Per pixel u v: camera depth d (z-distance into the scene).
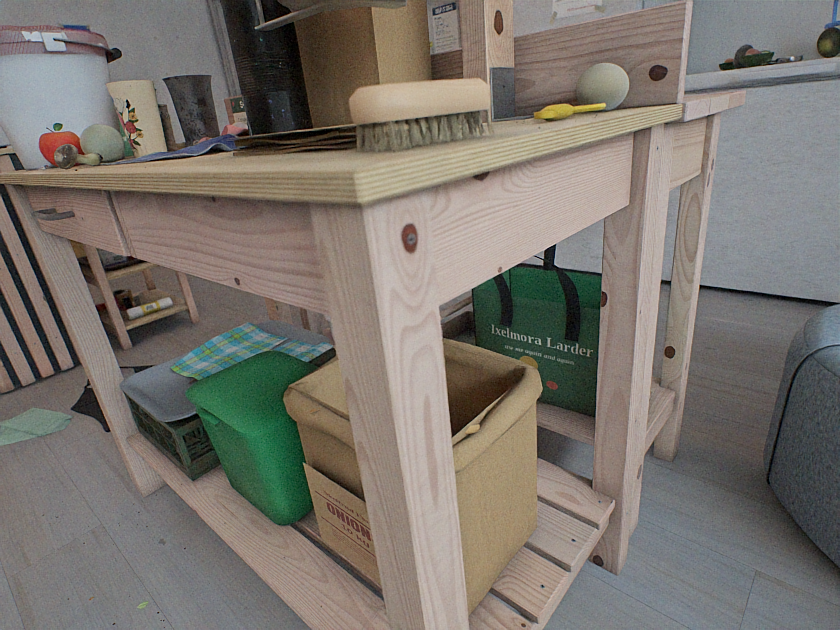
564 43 0.652
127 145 1.987
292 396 0.674
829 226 1.686
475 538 0.638
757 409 1.293
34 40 0.771
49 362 1.917
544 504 0.836
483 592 0.681
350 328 0.326
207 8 4.628
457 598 0.441
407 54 0.752
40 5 3.739
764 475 1.078
